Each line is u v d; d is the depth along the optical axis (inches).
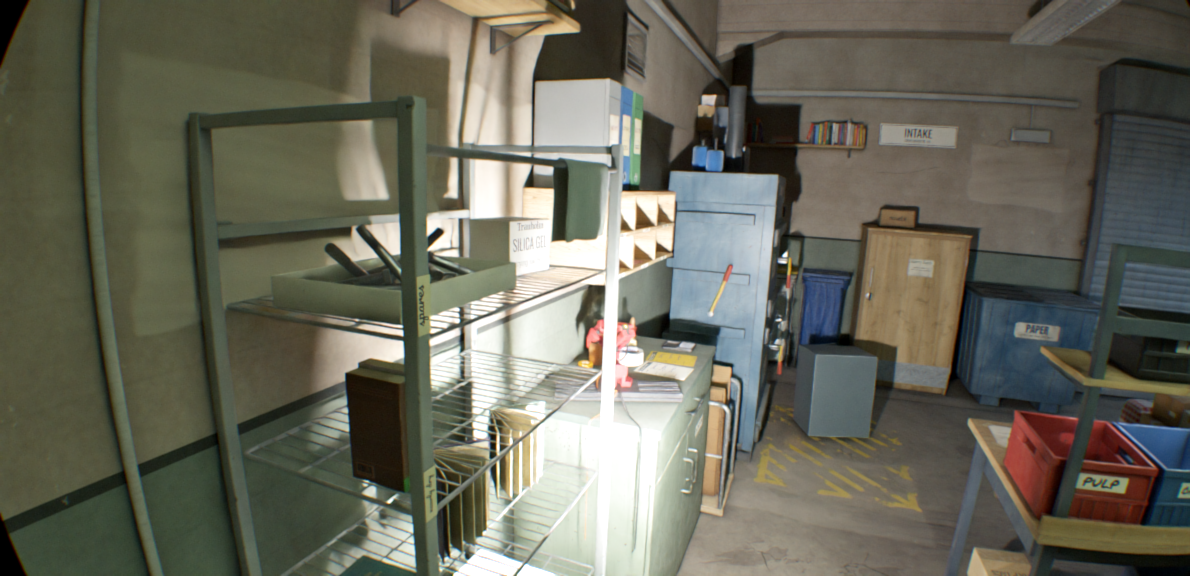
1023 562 72.34
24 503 23.12
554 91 68.63
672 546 85.46
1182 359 46.59
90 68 24.48
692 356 97.01
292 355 40.59
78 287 26.17
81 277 26.28
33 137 22.89
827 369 148.29
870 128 203.20
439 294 33.02
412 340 26.76
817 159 211.79
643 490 69.47
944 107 192.82
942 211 199.00
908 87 196.04
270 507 39.48
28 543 22.99
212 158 31.35
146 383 30.26
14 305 22.90
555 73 76.02
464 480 43.31
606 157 67.54
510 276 41.32
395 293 29.88
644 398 75.97
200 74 31.37
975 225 195.63
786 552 102.34
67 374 25.84
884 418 166.46
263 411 38.48
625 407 71.80
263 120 28.21
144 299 29.81
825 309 205.46
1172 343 46.81
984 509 115.79
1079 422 50.49
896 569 96.82
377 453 32.29
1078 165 179.51
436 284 32.64
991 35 153.23
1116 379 48.78
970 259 198.10
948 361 183.90
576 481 72.79
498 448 49.71
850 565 98.33
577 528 74.01
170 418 31.82
